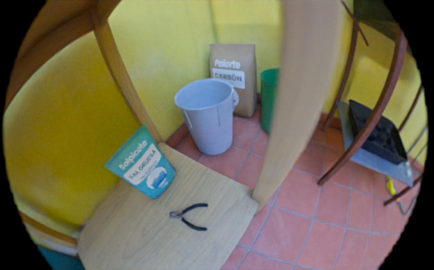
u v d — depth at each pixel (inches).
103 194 15.66
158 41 17.22
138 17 12.39
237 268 11.74
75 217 10.18
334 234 10.82
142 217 11.80
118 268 6.65
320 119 26.62
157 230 10.75
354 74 14.98
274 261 11.36
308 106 3.52
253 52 22.07
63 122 8.86
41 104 5.47
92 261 6.10
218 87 24.06
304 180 19.13
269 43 22.88
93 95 11.91
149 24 14.43
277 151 5.74
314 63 2.58
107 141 15.46
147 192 11.75
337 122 23.69
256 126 29.85
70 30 4.50
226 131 22.73
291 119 4.24
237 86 26.95
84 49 8.46
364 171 15.44
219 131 21.53
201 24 22.95
